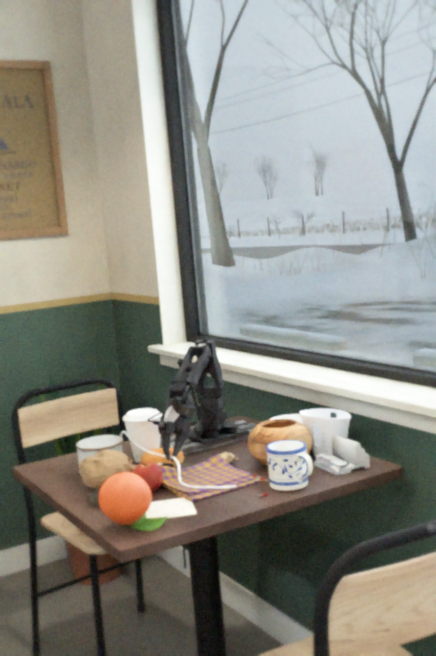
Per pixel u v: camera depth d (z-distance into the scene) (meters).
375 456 2.010
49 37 3.131
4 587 3.077
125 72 2.927
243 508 1.612
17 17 3.065
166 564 3.160
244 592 2.668
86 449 1.884
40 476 1.938
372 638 1.182
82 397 2.607
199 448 2.031
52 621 2.776
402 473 1.783
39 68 3.095
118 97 3.007
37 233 3.136
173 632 2.633
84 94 3.218
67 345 3.256
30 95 3.098
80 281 3.264
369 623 1.178
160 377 3.028
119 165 3.083
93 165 3.257
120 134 3.037
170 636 2.609
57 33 3.146
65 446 3.097
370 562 2.086
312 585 2.334
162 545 1.495
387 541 1.167
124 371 3.319
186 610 2.774
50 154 3.154
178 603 2.830
